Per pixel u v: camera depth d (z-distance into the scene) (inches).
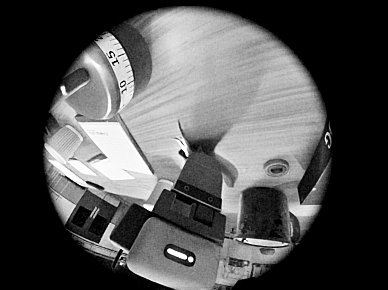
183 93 4.77
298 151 5.08
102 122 7.12
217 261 2.70
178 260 2.47
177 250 2.61
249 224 6.63
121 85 3.10
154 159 9.17
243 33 2.89
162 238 2.72
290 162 5.67
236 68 3.63
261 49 3.04
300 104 3.72
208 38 3.24
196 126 5.79
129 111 6.29
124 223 3.72
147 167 9.78
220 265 200.96
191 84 4.43
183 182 3.95
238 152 6.23
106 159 11.80
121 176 14.19
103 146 9.39
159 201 3.37
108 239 223.36
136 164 9.94
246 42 3.04
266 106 4.19
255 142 5.48
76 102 3.32
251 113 4.56
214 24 2.92
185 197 3.74
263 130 4.92
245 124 4.98
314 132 4.20
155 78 4.61
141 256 2.34
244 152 6.12
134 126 7.05
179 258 2.50
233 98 4.36
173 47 3.66
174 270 2.32
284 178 6.64
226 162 7.07
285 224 6.06
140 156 8.79
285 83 3.46
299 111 3.90
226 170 7.19
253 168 6.79
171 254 2.52
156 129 6.72
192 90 4.58
